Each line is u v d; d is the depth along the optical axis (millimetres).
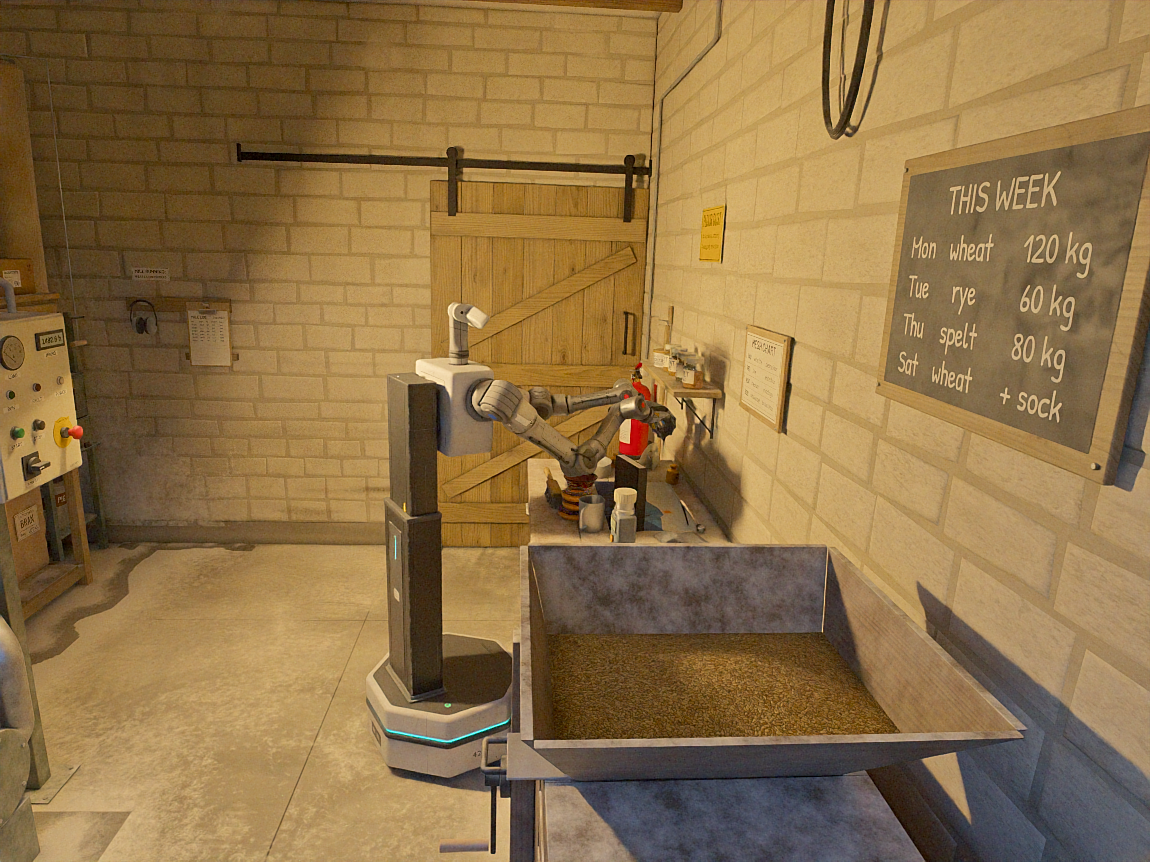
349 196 3848
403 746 2386
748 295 2196
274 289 3937
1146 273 763
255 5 3601
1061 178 887
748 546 1287
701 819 983
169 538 4226
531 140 3839
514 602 3672
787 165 1893
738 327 2301
